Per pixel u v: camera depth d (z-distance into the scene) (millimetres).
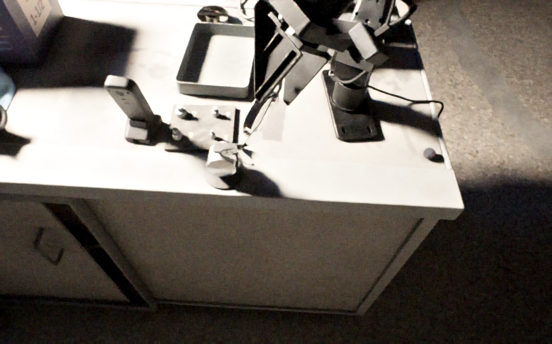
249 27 853
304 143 698
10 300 1193
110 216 773
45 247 877
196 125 704
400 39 893
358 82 653
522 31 2312
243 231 798
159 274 1030
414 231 749
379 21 606
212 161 593
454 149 1746
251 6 941
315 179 645
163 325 1260
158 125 696
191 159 661
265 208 650
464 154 1731
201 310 1292
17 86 759
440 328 1284
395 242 806
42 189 635
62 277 1040
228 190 627
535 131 1830
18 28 719
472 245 1468
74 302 1194
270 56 415
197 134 692
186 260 941
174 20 906
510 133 1817
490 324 1298
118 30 876
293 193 628
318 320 1287
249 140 455
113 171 641
